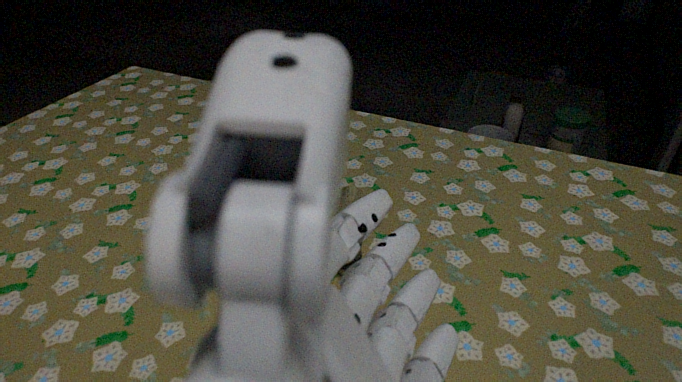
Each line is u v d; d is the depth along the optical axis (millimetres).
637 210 357
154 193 388
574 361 254
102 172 415
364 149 438
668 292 292
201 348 60
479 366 253
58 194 390
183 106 520
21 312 290
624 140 1823
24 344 271
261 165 55
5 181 407
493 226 346
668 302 285
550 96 1264
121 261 324
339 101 58
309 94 55
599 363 253
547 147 1013
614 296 290
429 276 186
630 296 290
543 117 1168
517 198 372
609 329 271
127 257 327
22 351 267
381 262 170
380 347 144
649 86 2218
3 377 254
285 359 50
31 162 431
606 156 1019
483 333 270
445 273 309
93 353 265
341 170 66
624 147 1781
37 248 337
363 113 497
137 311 288
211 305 291
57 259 327
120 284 307
